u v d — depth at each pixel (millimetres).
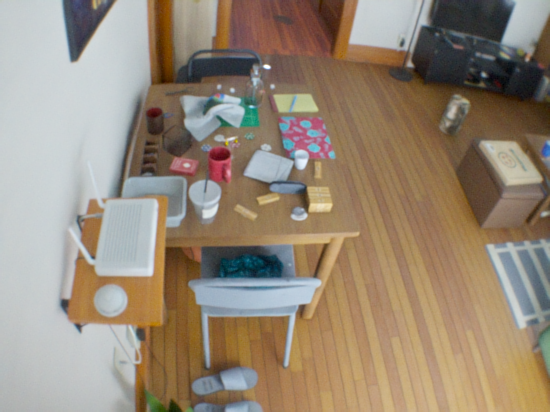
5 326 495
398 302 2024
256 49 3616
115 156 1335
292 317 1545
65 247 823
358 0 3200
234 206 1347
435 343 1880
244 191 1396
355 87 3361
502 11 3108
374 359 1800
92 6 857
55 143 758
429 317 1980
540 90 3715
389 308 1995
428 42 3336
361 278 2099
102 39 1047
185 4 2705
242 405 1534
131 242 830
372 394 1679
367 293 2043
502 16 3153
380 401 1658
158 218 927
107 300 745
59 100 761
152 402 1062
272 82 3245
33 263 637
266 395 1632
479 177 2432
